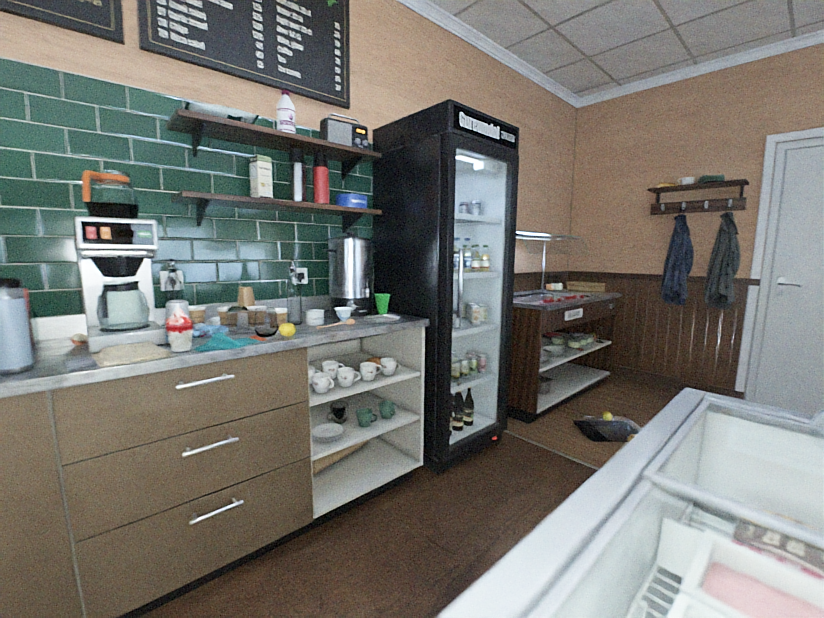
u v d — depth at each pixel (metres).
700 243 3.193
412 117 1.929
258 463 1.367
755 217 2.907
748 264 2.966
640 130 3.454
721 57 2.921
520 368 2.698
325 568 1.441
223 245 1.749
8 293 0.932
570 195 3.973
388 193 2.127
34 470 0.953
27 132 1.272
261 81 1.746
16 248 1.287
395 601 1.303
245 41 1.677
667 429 0.732
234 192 1.755
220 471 1.278
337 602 1.296
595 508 0.502
